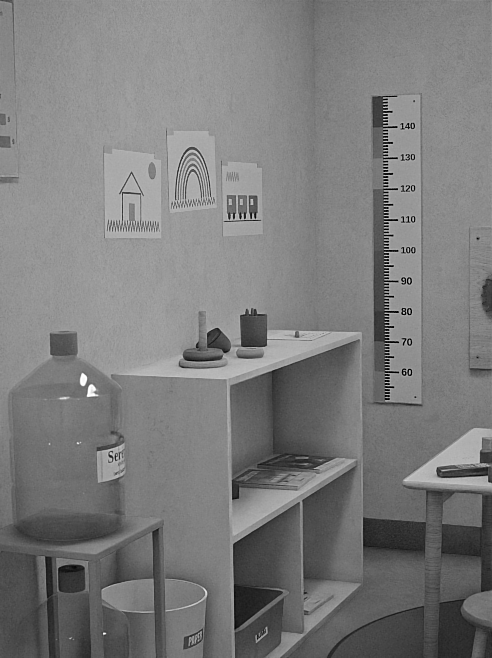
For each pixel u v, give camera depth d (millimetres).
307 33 4336
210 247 3675
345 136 4390
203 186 3618
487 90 4194
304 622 3681
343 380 3985
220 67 3705
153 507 3158
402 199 4332
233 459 3816
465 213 4263
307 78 4346
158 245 3381
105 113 3108
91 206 3060
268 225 4065
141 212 3286
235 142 3816
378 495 4478
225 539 3094
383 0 4292
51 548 2546
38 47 2830
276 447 4092
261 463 3900
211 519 3102
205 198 3632
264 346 3647
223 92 3729
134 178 3247
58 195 2923
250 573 3625
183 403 3098
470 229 4244
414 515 4436
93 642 2526
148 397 3132
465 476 3180
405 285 4359
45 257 2880
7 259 2743
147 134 3308
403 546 4458
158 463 3140
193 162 3556
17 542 2593
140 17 3257
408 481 3148
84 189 3028
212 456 3084
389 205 4351
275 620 3452
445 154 4268
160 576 2763
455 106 4239
